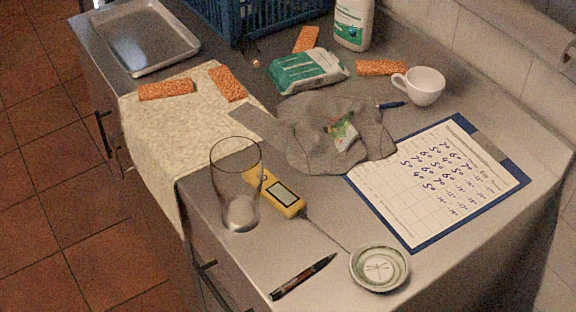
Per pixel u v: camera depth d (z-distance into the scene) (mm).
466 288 1061
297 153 1050
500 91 1079
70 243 1990
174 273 1617
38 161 2292
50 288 1844
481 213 956
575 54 800
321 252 907
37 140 2385
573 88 921
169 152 1062
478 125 1124
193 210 992
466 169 1030
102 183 2206
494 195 983
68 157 2310
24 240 1990
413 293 848
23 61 2833
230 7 1221
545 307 1209
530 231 1126
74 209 2107
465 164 1039
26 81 2701
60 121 2475
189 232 1158
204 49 1310
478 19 1065
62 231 2029
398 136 1100
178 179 1017
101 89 1395
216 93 1186
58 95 2611
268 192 972
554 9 885
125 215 2092
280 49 1308
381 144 1062
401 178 1015
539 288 1208
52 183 2203
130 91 1202
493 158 1047
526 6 856
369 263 881
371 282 854
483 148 1065
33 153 2327
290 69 1187
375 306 834
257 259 898
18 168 2261
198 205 977
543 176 1021
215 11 1291
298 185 1010
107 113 1383
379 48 1314
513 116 1067
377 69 1230
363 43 1281
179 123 1120
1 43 2980
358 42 1279
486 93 1109
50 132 2423
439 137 1092
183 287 1587
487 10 899
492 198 978
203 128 1109
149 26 1387
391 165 1038
